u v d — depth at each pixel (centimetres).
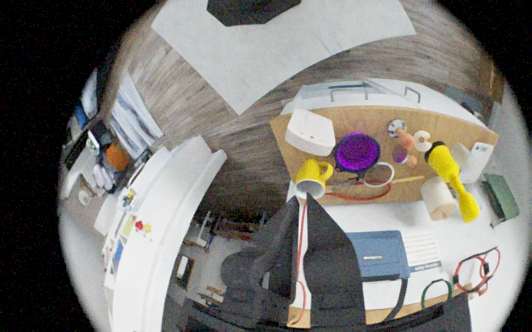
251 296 5.0
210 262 234.6
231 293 5.4
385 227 51.0
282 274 8.6
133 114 81.5
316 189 43.6
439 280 25.8
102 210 138.9
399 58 48.3
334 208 62.9
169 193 92.2
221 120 110.4
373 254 33.2
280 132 36.8
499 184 24.7
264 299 5.5
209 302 167.1
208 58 17.6
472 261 25.5
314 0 7.6
